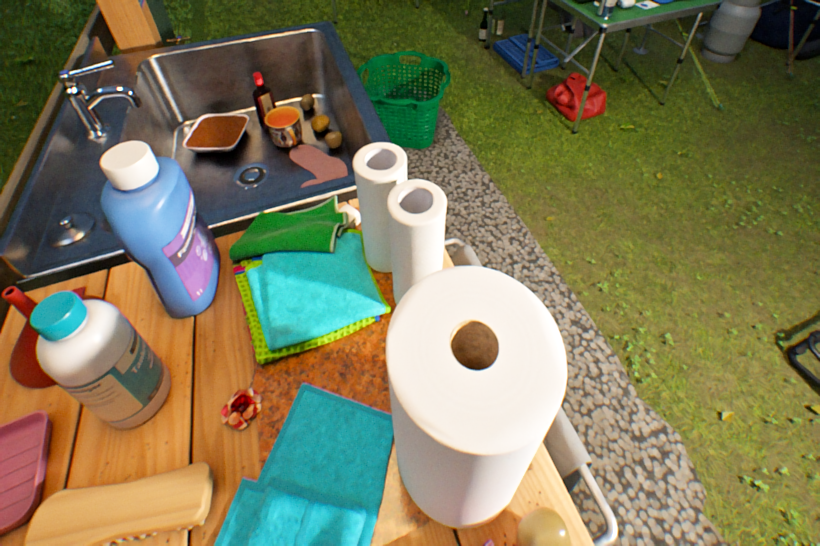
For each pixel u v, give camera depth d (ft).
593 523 3.494
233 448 1.574
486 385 1.027
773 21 9.315
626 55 9.341
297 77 4.406
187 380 1.753
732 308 4.897
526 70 8.720
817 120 7.540
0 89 7.047
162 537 1.390
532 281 5.173
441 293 1.211
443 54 9.430
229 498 1.464
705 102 7.979
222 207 3.394
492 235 5.696
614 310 4.890
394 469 1.519
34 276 2.118
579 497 3.621
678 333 4.683
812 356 4.487
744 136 7.222
